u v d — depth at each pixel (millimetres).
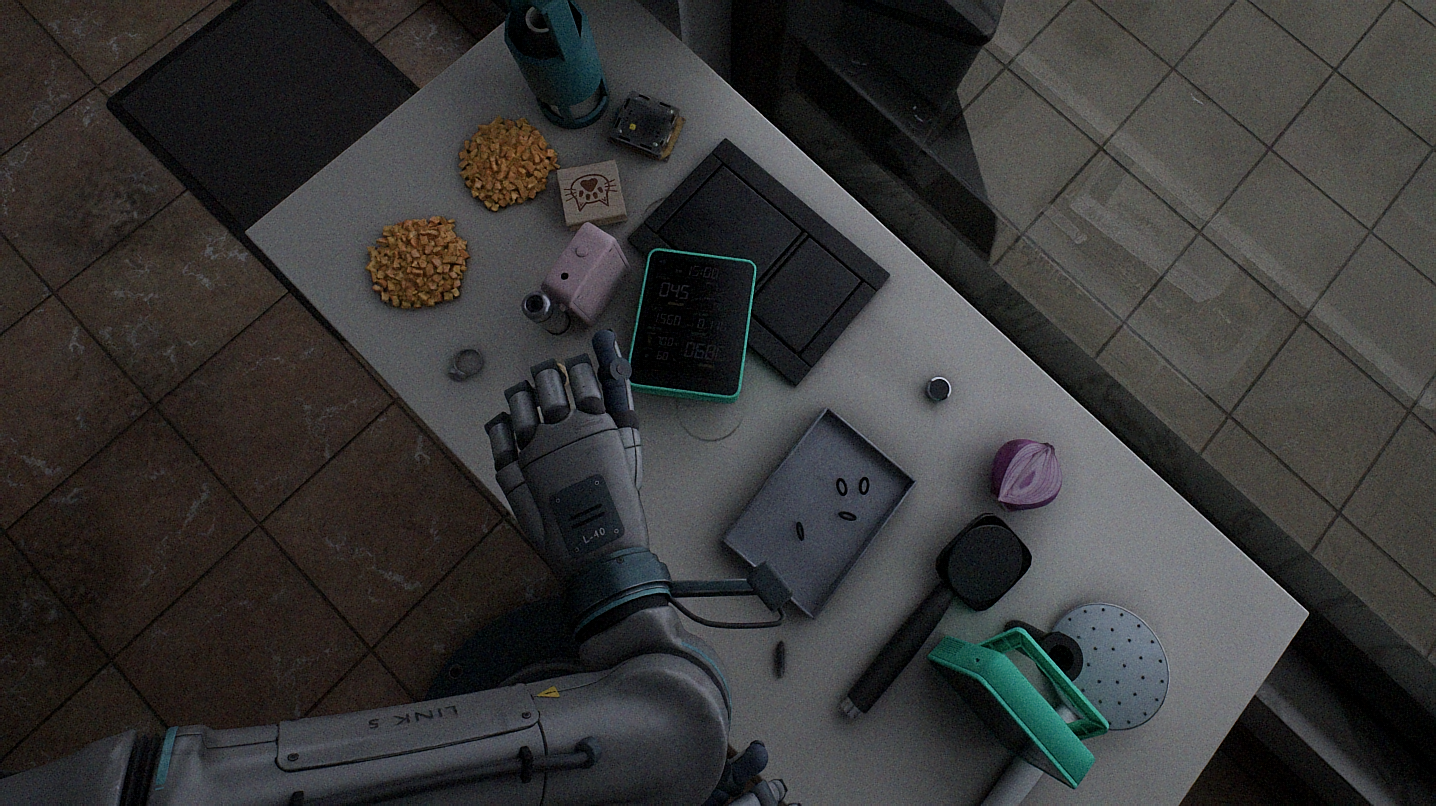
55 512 1626
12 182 1789
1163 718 832
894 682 824
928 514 868
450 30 1951
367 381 1730
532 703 413
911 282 933
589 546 489
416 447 1703
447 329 885
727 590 502
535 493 499
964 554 825
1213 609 862
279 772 348
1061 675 711
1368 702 1297
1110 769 816
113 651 1570
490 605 1635
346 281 891
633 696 426
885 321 919
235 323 1743
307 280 888
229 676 1572
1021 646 725
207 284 1760
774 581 502
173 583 1607
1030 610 850
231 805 333
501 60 970
